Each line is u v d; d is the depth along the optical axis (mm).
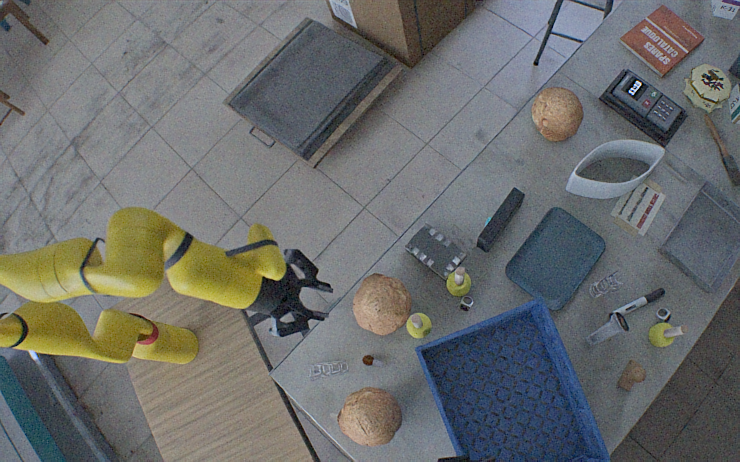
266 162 2290
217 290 603
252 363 1188
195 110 2444
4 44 2958
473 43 2316
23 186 2517
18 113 2701
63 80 2701
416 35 2138
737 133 1049
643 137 1082
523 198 1034
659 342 920
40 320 680
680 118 1064
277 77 2244
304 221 2179
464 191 1108
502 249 1060
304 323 744
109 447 2015
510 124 1138
